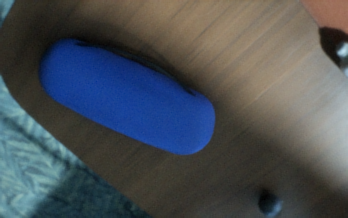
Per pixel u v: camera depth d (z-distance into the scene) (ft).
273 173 1.024
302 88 0.881
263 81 0.893
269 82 0.891
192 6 0.833
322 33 0.802
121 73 0.825
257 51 0.858
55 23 0.913
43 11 0.901
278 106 0.918
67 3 0.880
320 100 0.887
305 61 0.845
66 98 0.878
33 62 0.984
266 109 0.929
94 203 4.683
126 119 0.868
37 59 0.977
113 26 0.891
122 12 0.869
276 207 0.998
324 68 0.843
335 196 1.029
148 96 0.828
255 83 0.899
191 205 1.140
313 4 0.770
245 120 0.956
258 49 0.855
